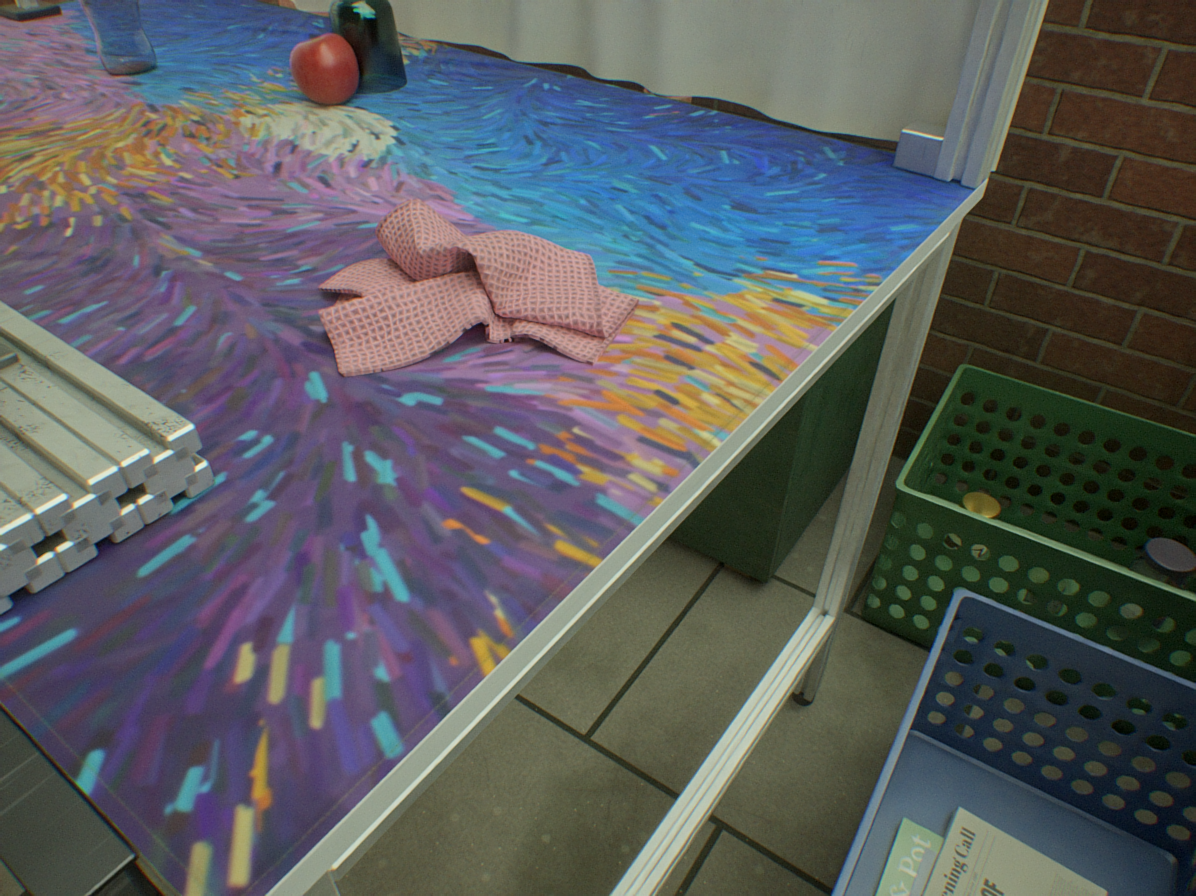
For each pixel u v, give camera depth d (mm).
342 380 519
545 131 860
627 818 1152
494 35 1073
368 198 726
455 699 347
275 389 510
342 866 340
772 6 855
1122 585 1125
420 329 540
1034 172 1332
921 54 801
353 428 483
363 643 368
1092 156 1275
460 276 558
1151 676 993
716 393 515
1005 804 1171
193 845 299
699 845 1125
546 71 1020
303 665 358
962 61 762
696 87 950
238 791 315
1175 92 1177
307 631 372
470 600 387
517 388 515
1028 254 1402
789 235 685
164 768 321
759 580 1487
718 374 531
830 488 1598
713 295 607
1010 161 1344
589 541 417
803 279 628
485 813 1154
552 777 1196
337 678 354
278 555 406
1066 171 1306
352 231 677
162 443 414
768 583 1482
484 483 449
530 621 379
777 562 1447
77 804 312
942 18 771
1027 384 1438
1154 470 1397
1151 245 1293
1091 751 1099
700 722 1268
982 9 690
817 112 867
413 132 852
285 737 332
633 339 560
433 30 1114
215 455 462
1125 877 1096
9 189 730
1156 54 1167
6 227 673
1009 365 1519
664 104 932
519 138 843
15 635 367
